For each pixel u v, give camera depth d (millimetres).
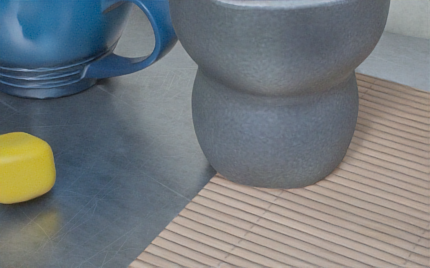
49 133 470
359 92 491
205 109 415
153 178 441
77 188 435
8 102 493
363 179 433
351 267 386
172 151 458
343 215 413
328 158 417
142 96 497
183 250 395
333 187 428
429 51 532
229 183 431
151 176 442
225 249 396
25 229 412
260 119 400
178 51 533
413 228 405
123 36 548
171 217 418
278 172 414
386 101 484
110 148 460
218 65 382
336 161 425
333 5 364
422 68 517
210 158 427
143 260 391
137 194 431
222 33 371
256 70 376
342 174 436
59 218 418
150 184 437
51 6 444
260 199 422
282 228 406
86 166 448
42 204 426
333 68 381
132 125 475
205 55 384
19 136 427
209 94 412
